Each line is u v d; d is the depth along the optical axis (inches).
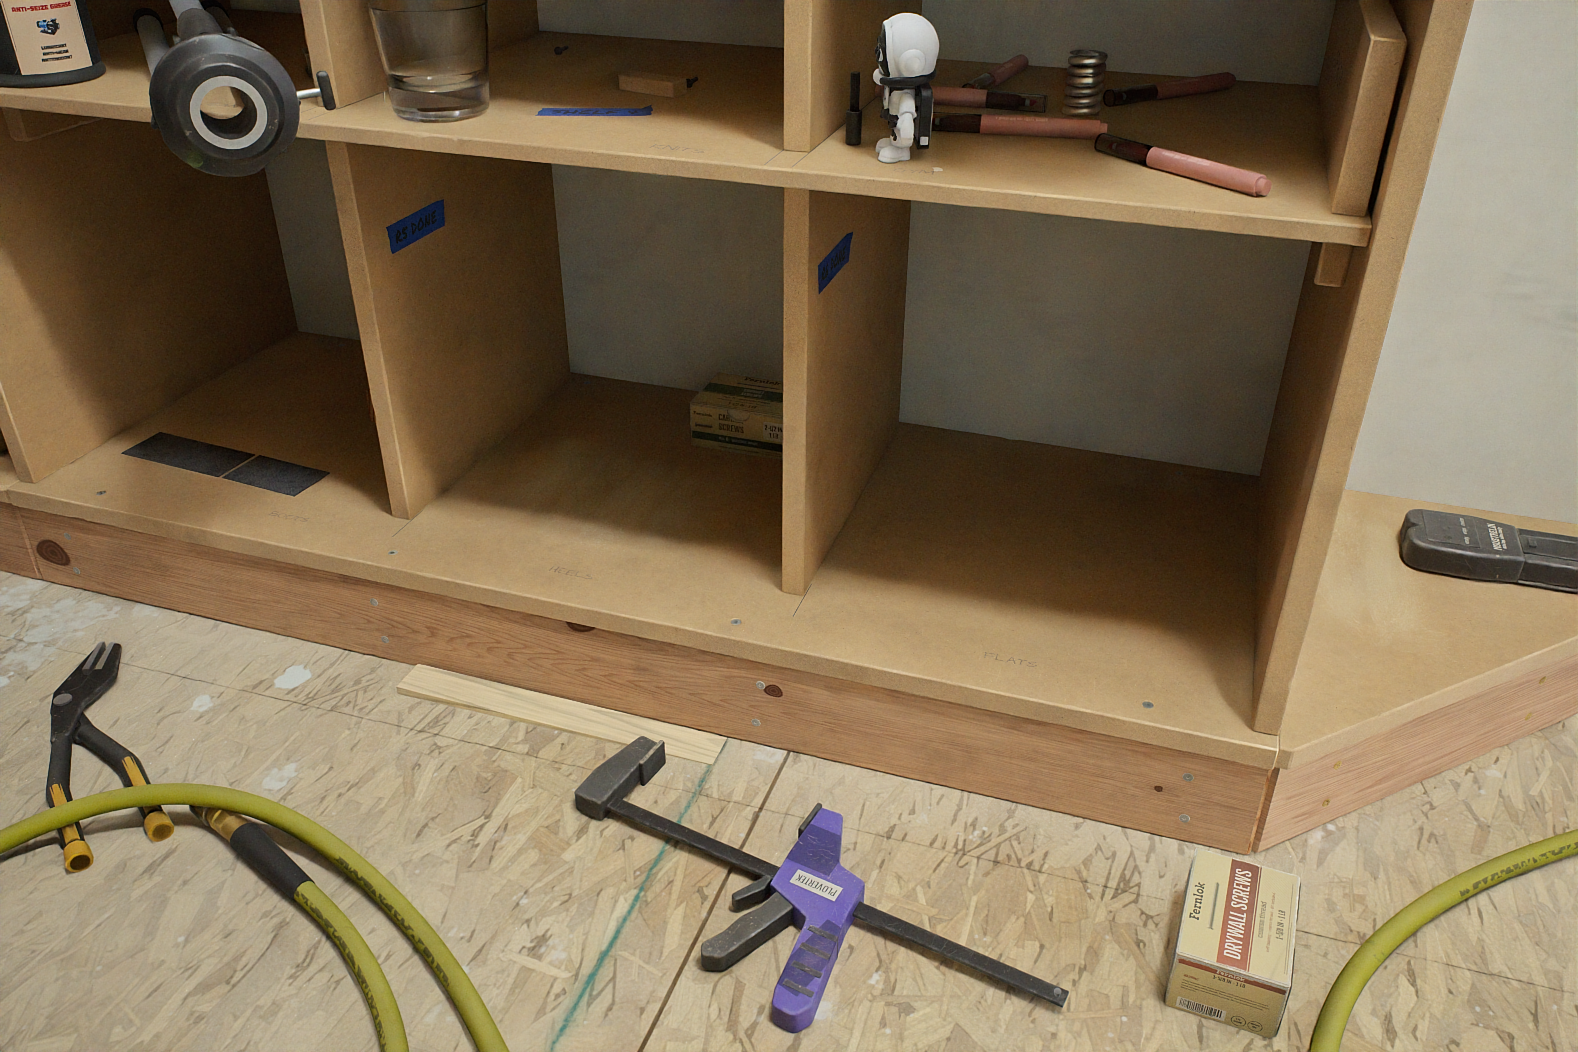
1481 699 39.46
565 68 43.25
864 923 35.33
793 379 37.70
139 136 49.66
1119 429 49.76
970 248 48.10
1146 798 37.67
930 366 51.03
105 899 35.93
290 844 37.78
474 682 44.01
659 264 52.69
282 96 33.83
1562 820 38.90
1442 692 37.55
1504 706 40.40
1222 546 44.36
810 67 33.03
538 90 40.39
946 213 47.73
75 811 37.19
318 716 42.82
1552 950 34.64
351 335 59.78
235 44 32.88
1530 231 41.74
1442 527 43.29
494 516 45.86
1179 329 47.06
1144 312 47.17
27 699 43.51
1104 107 38.80
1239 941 32.38
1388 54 27.81
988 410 51.16
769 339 52.76
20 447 46.93
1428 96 26.81
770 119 37.30
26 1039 32.01
